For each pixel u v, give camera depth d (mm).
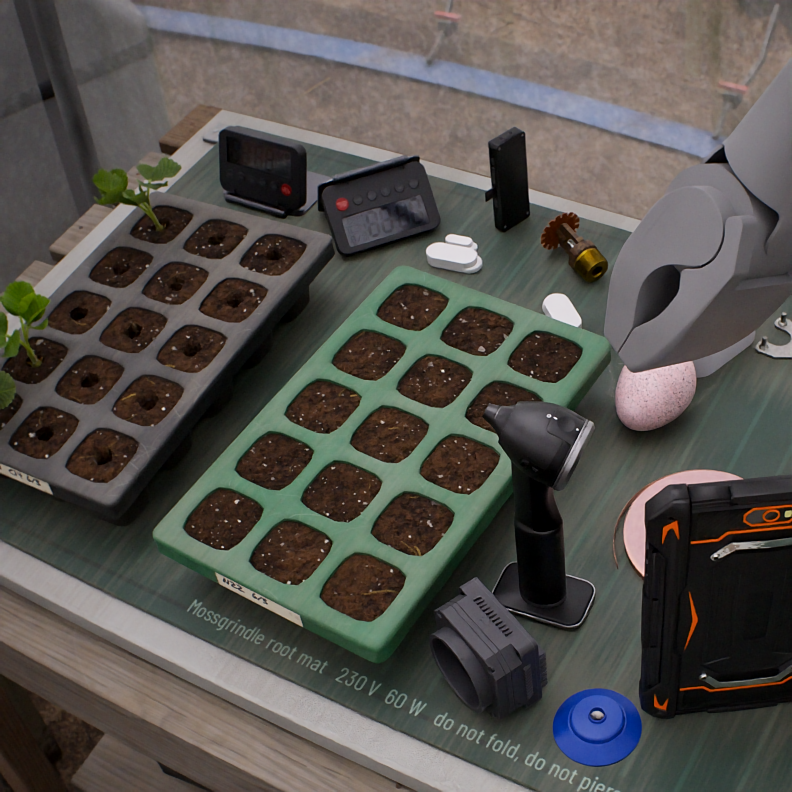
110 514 986
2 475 1074
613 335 772
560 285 1197
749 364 1124
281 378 1139
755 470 1050
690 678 876
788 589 810
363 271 1222
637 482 1047
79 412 1038
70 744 1847
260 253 1155
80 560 1022
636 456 1065
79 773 1544
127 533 1037
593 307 1177
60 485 991
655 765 890
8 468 1010
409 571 925
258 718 960
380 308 1102
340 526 952
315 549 944
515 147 1190
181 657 966
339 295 1203
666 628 827
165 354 1080
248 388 1133
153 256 1160
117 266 1162
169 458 1065
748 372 1118
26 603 1034
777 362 1125
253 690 946
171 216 1198
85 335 1096
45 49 1589
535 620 970
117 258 1164
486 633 877
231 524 962
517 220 1251
